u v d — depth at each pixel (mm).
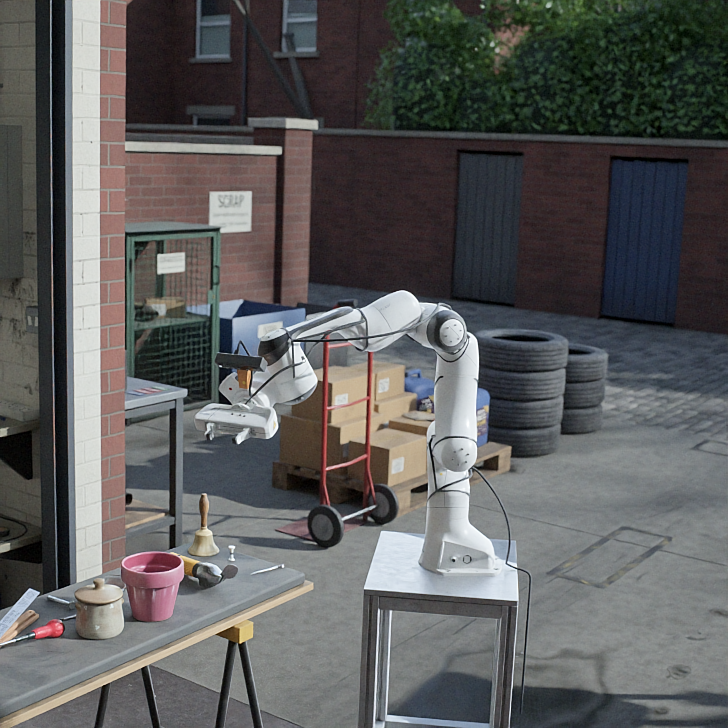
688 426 7953
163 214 8100
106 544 3909
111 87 3647
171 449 4534
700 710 3800
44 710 2222
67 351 3653
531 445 6906
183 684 3858
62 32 3474
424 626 4413
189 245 7571
